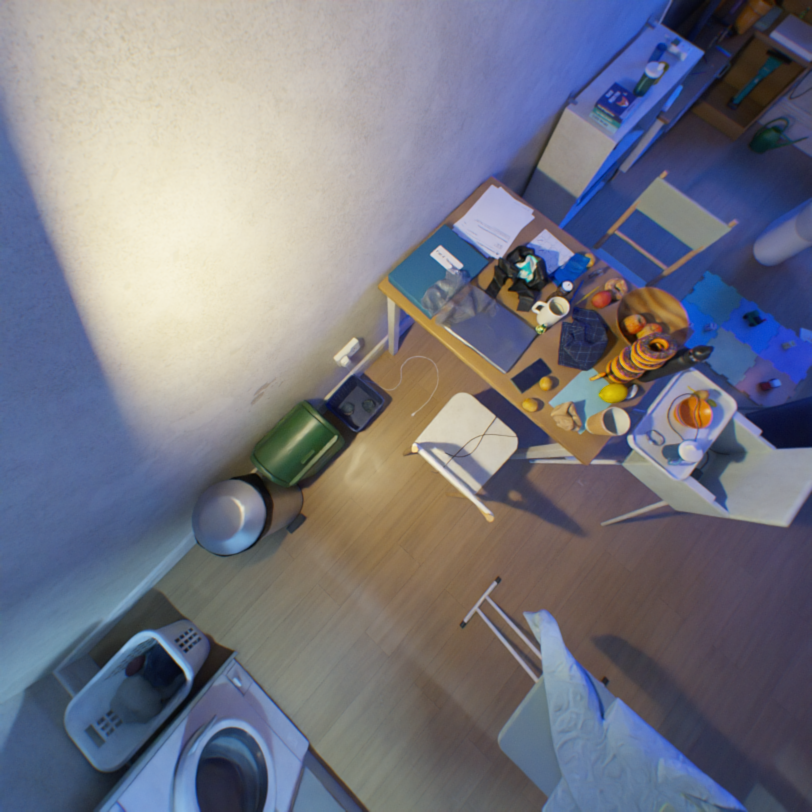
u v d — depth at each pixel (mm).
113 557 1165
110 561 1168
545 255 1266
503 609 1715
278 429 1366
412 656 1668
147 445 861
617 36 1358
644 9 1377
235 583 1718
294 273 829
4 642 1003
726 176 2242
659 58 1431
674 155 2267
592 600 1730
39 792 1198
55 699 1434
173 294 604
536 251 1269
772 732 1630
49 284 446
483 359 1191
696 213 1252
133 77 369
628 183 2219
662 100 1677
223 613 1691
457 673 1657
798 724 1638
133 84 373
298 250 780
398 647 1674
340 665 1655
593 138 1421
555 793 858
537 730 886
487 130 1074
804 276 2108
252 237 650
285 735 1512
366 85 607
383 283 1241
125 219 461
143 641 1510
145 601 1696
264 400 1211
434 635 1687
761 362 1983
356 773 1571
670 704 1646
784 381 1963
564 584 1742
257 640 1670
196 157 474
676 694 1654
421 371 1950
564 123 1456
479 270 1206
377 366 1951
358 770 1574
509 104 1065
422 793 1560
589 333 1197
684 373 1181
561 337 1205
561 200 1730
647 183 2221
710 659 1686
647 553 1778
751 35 1903
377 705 1625
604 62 1452
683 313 1148
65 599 1110
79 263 455
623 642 1695
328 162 665
